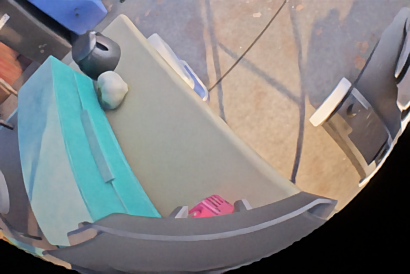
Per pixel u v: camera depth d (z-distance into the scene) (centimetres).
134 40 29.2
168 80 21.4
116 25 34.5
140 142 17.5
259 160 10.8
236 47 92.8
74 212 6.7
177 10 136.1
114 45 28.8
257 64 80.4
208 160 13.0
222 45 98.4
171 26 129.2
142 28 144.3
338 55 56.7
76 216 6.3
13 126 18.5
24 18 143.7
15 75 210.7
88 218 6.1
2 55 194.3
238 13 105.5
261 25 91.9
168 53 73.9
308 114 51.5
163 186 12.8
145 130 18.3
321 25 70.3
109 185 10.5
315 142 41.5
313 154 38.3
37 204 7.6
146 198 11.2
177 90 19.9
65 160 10.5
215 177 11.4
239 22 101.3
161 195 12.1
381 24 44.8
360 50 49.1
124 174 13.0
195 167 13.0
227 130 14.3
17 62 207.0
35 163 11.2
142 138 17.8
